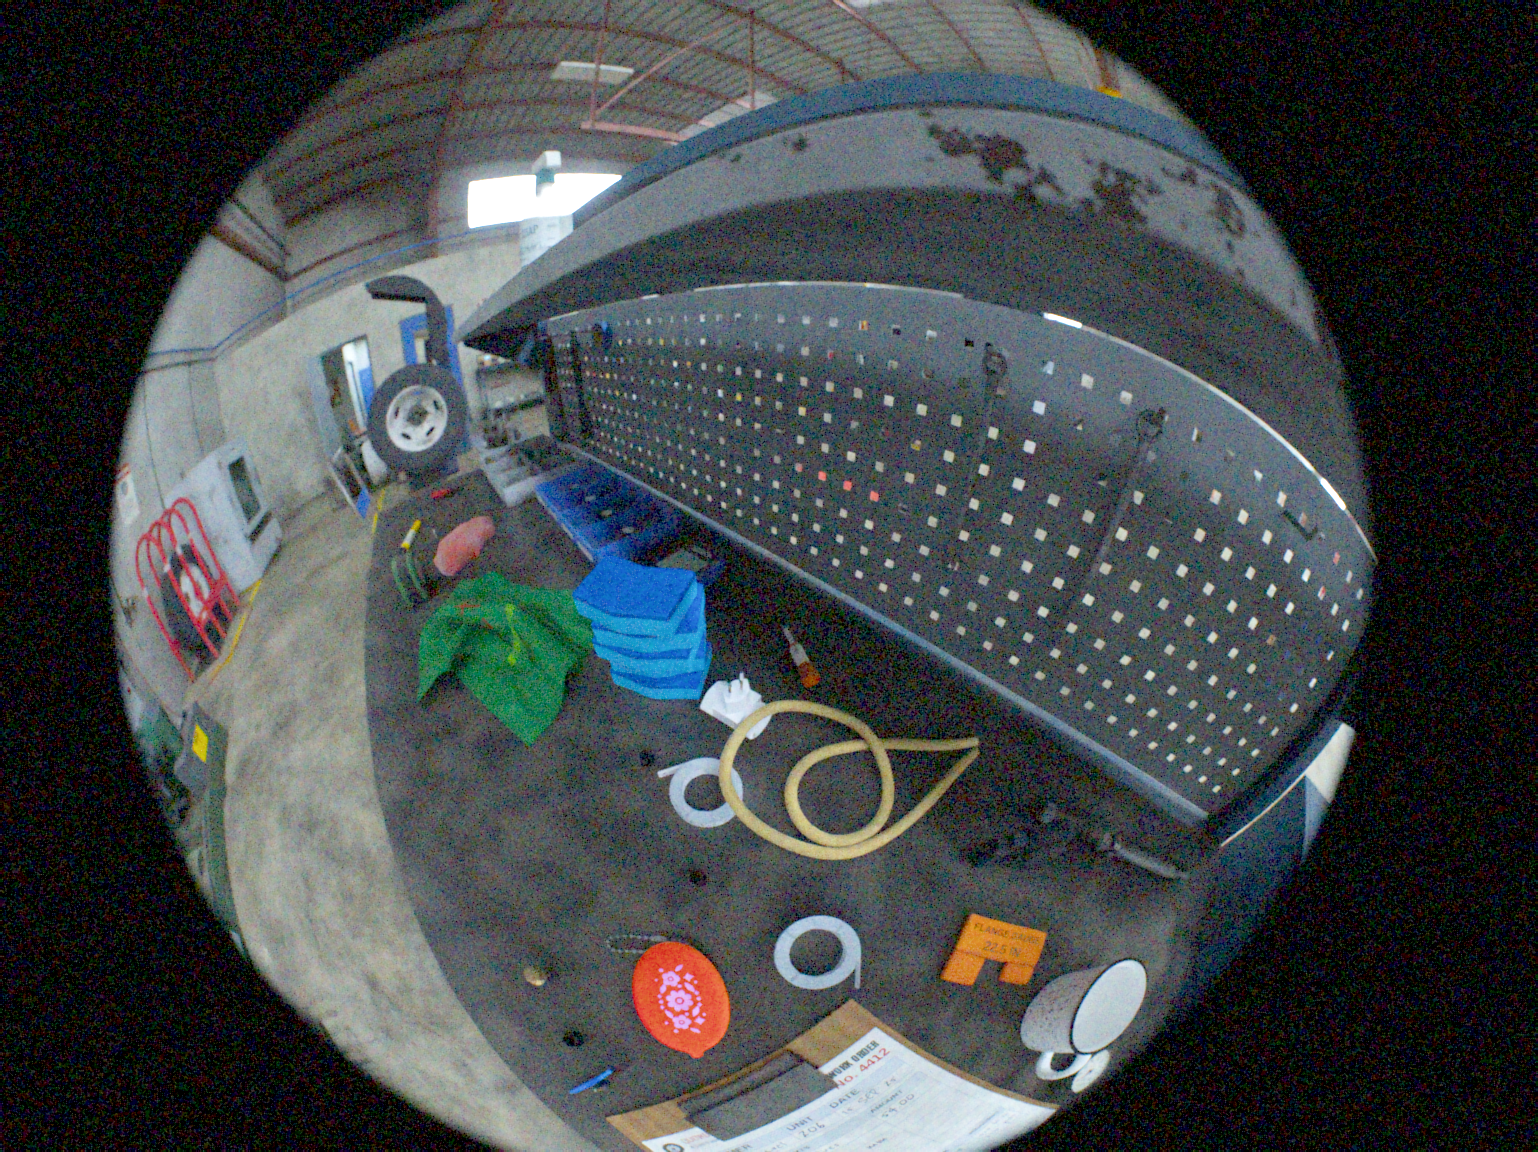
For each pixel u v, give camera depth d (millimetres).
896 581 462
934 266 150
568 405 998
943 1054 89
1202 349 63
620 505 733
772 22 1712
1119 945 103
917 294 288
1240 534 131
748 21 1689
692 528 681
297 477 3176
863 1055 107
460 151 3868
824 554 536
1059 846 175
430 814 254
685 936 207
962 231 80
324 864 516
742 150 79
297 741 876
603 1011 142
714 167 90
